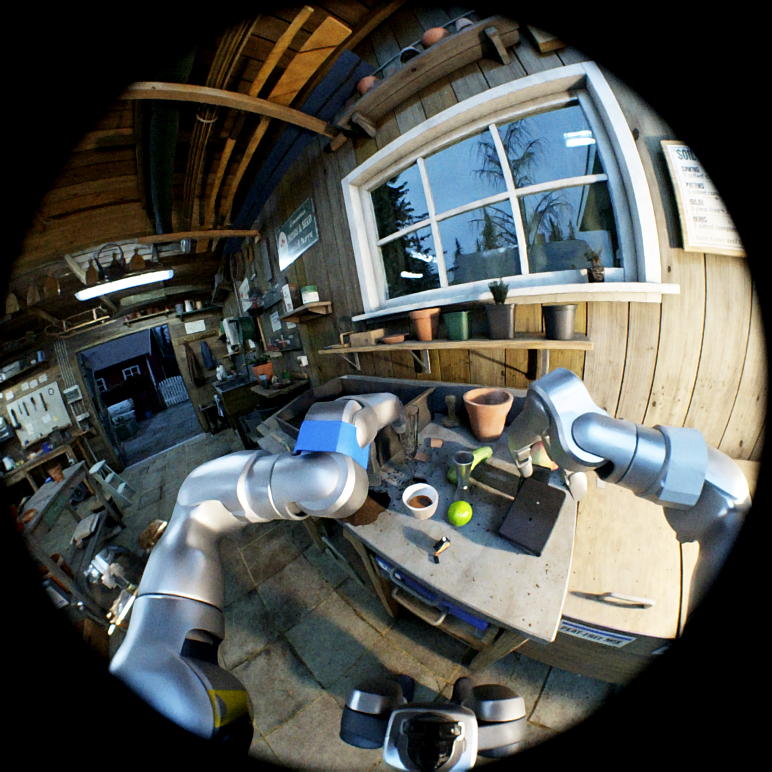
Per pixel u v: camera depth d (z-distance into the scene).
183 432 3.535
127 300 1.809
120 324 2.095
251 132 0.816
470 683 0.375
